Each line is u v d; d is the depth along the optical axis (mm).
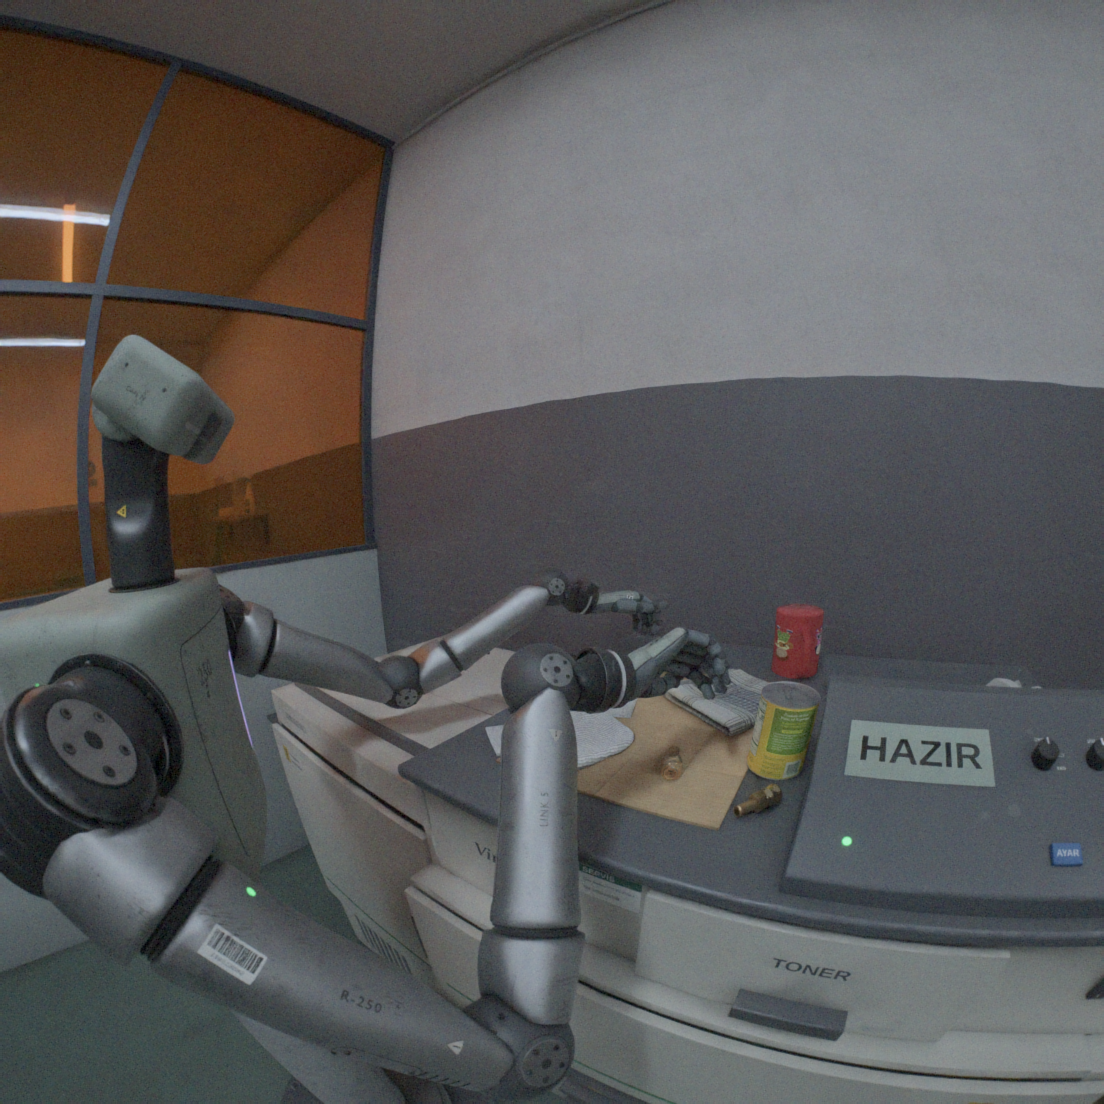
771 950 284
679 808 448
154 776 185
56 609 215
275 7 620
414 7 800
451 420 1545
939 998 184
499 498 1464
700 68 831
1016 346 597
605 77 1000
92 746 148
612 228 1115
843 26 548
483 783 521
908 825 285
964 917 199
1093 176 323
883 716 401
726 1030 285
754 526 1040
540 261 1264
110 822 132
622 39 924
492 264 1368
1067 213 411
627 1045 342
